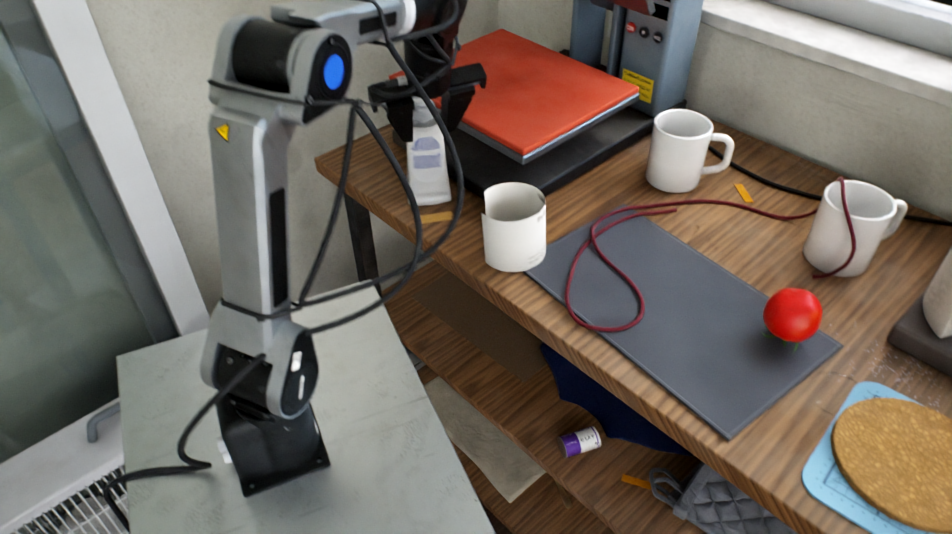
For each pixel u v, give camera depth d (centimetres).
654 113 113.0
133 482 71.4
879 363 79.2
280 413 62.7
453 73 88.4
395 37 65.2
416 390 79.2
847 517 65.5
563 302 86.9
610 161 110.4
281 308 61.6
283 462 70.4
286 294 61.8
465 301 135.8
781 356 79.7
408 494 69.7
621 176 107.4
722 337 82.1
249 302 60.1
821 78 104.0
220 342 63.8
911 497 65.8
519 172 103.6
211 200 124.3
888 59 97.0
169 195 118.2
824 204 86.7
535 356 125.1
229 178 55.3
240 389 63.7
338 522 67.6
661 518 102.0
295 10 56.7
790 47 103.3
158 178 115.3
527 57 111.8
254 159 53.5
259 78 55.5
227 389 60.9
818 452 70.6
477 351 126.5
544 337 85.6
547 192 102.5
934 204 100.3
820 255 89.3
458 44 81.4
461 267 93.2
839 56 98.6
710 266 91.2
